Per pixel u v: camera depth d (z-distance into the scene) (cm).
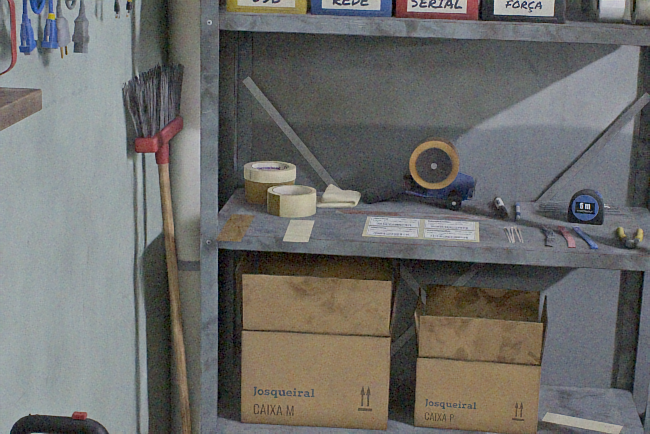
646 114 268.4
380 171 278.4
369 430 258.2
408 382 283.8
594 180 274.1
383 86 273.7
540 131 272.7
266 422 259.4
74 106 208.2
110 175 232.6
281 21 232.0
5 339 180.7
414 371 289.2
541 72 269.5
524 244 241.5
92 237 222.8
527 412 256.3
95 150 221.9
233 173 282.0
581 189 274.9
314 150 278.8
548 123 272.1
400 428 259.5
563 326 282.9
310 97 276.0
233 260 282.5
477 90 271.9
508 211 266.1
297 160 279.7
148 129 243.9
